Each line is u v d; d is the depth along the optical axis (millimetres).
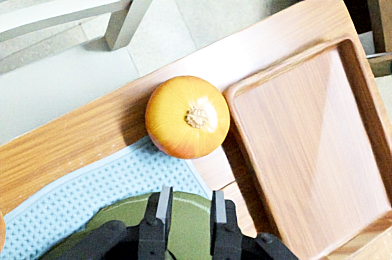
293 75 489
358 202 519
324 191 503
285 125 486
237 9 1300
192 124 386
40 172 412
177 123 390
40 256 411
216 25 1279
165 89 399
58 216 417
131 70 739
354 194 517
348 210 514
